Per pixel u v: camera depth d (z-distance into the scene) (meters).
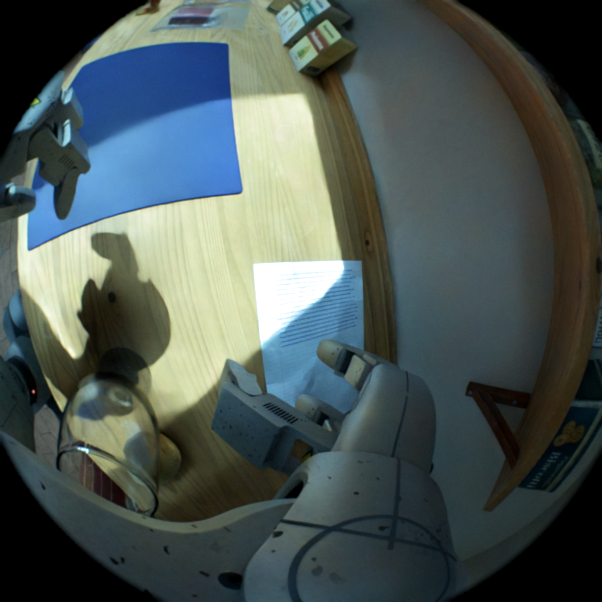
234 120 0.233
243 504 0.274
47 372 0.112
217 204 0.240
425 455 0.052
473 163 0.203
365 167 0.338
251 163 0.259
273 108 0.265
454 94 0.164
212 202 0.236
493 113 0.135
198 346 0.240
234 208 0.254
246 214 0.264
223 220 0.247
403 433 0.059
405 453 0.051
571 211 0.060
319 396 0.358
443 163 0.241
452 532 0.293
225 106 0.219
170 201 0.205
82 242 0.146
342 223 0.364
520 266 0.195
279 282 0.300
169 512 0.188
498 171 0.177
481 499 0.241
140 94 0.138
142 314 0.199
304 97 0.296
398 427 0.062
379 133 0.302
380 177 0.339
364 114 0.304
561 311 0.113
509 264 0.209
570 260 0.082
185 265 0.226
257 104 0.248
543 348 0.174
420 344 0.371
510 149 0.145
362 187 0.359
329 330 0.360
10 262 0.285
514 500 0.150
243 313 0.272
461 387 0.310
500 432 0.168
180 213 0.215
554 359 0.115
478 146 0.184
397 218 0.342
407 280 0.363
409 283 0.361
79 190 0.129
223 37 0.169
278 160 0.283
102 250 0.164
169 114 0.176
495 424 0.185
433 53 0.134
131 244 0.185
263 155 0.268
